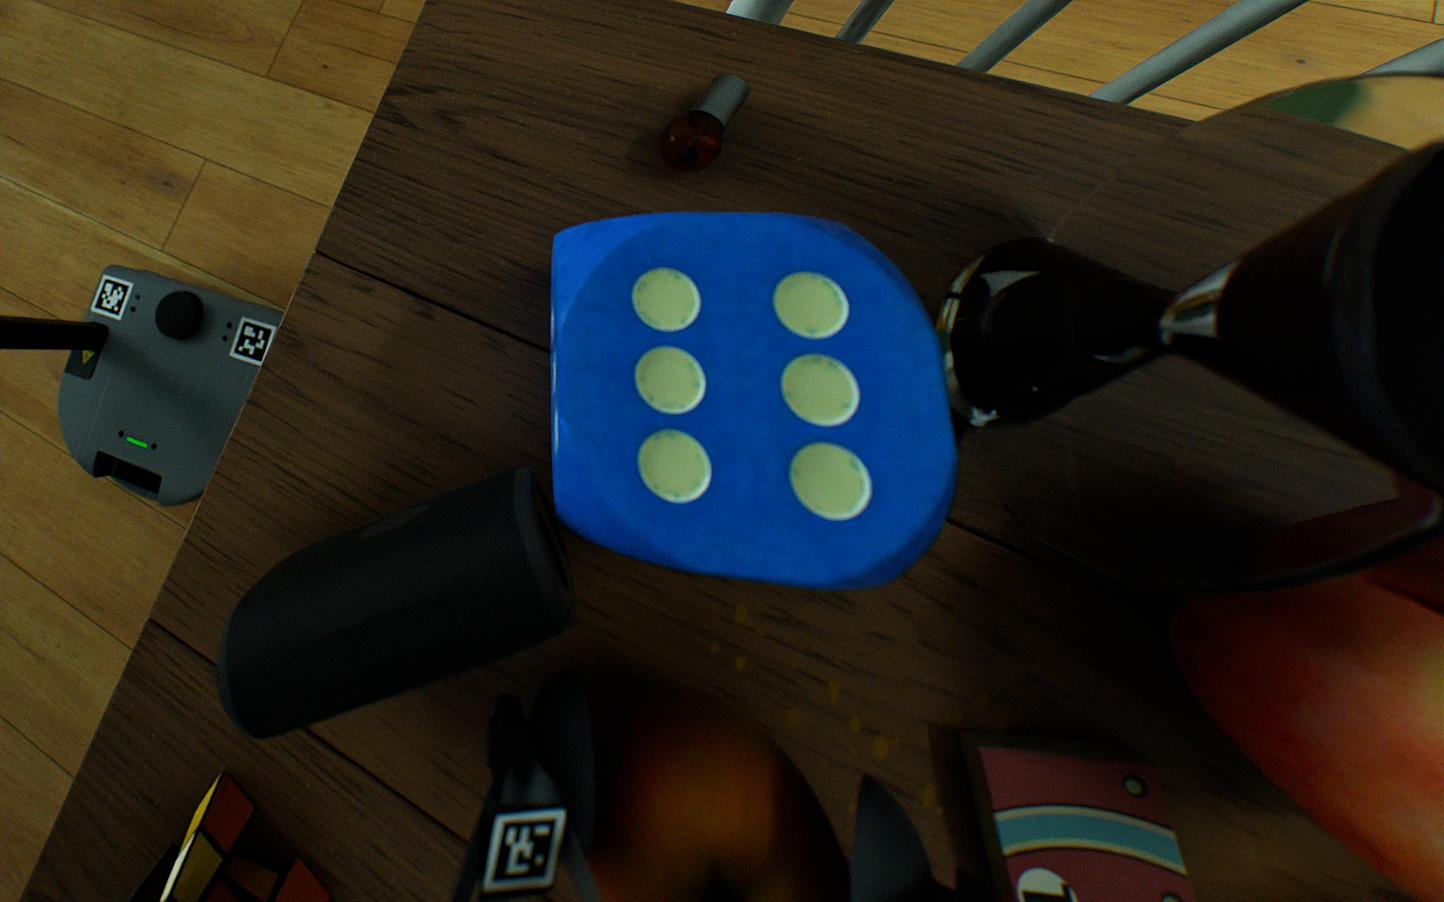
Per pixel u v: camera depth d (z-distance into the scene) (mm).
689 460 147
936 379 139
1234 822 171
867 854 132
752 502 141
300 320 269
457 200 268
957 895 127
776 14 348
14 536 1053
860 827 136
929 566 200
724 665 205
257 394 265
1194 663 157
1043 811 172
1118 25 885
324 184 1098
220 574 249
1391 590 137
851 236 156
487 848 135
